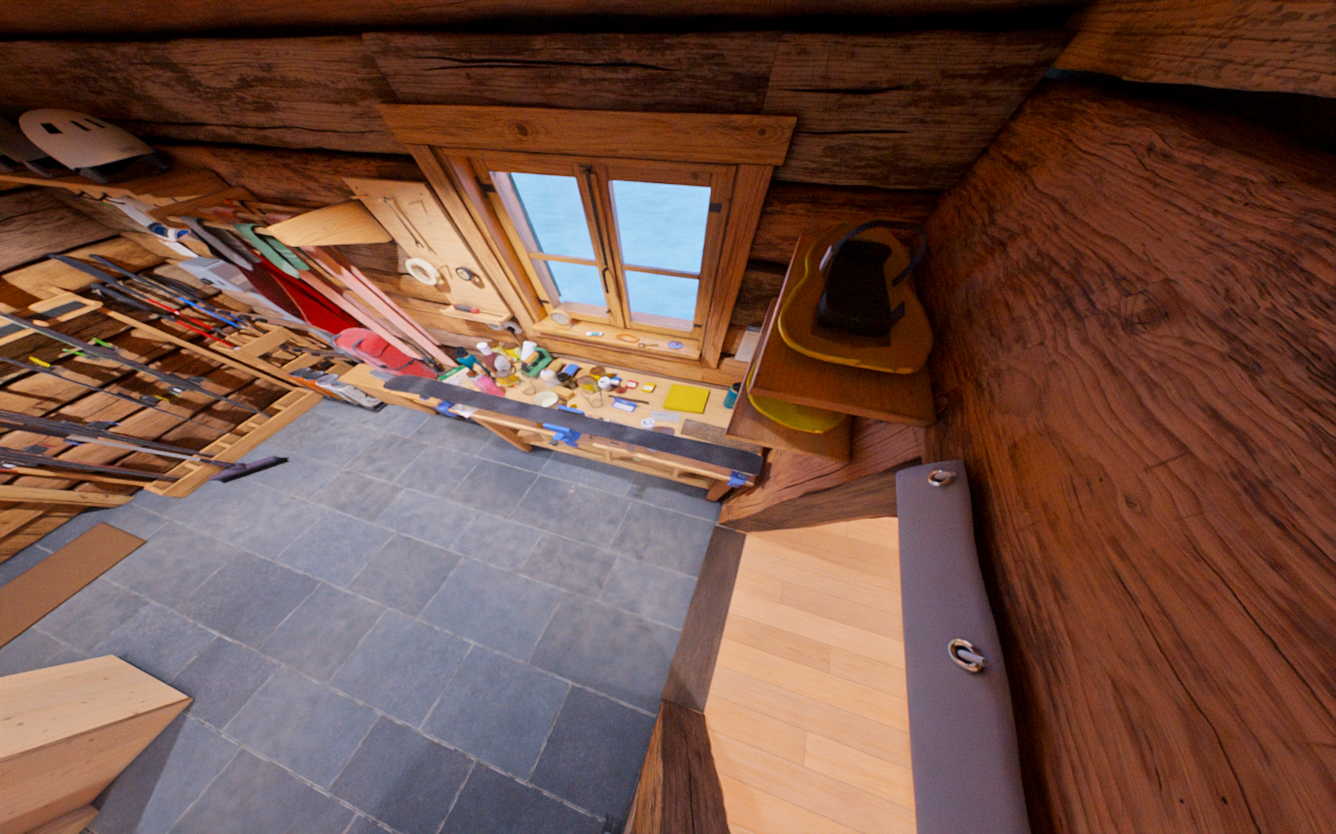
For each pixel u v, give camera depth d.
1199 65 0.242
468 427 2.311
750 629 1.521
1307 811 0.112
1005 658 0.217
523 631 1.531
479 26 0.581
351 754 1.283
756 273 0.824
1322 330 0.146
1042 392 0.260
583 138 0.629
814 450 0.553
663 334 1.270
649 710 1.349
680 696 1.372
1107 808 0.152
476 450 2.186
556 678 1.420
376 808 1.193
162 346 1.912
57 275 1.557
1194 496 0.163
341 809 1.193
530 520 1.872
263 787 1.231
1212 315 0.182
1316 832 0.109
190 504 1.972
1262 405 0.153
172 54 0.713
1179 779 0.137
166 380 1.838
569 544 1.782
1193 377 0.180
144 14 0.663
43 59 0.817
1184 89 0.295
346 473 2.091
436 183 0.822
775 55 0.471
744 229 0.711
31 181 1.006
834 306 0.467
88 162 0.880
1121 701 0.161
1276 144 0.209
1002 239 0.383
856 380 0.408
